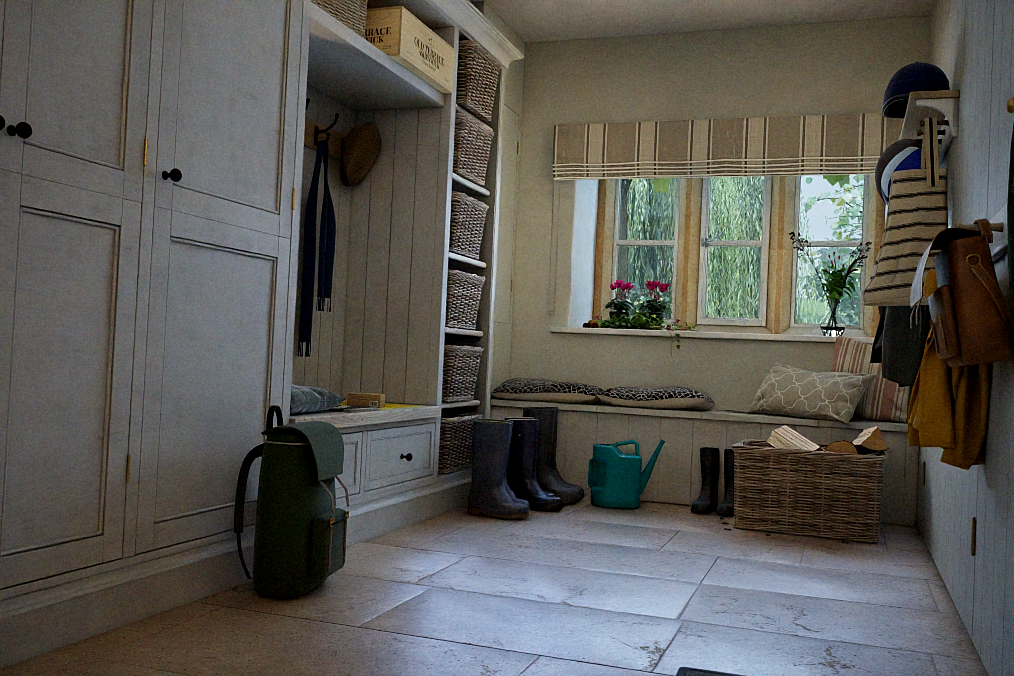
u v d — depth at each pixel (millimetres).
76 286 2076
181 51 2361
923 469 3870
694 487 4514
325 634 2216
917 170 3218
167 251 2335
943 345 2012
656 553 3345
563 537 3565
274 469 2505
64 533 2069
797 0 4408
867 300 3252
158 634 2157
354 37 3224
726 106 4808
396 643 2173
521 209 5150
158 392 2323
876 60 4581
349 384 4055
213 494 2556
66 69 2027
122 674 1889
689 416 4514
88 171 2084
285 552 2476
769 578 3029
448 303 4070
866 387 4306
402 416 3562
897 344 3674
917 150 3447
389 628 2288
